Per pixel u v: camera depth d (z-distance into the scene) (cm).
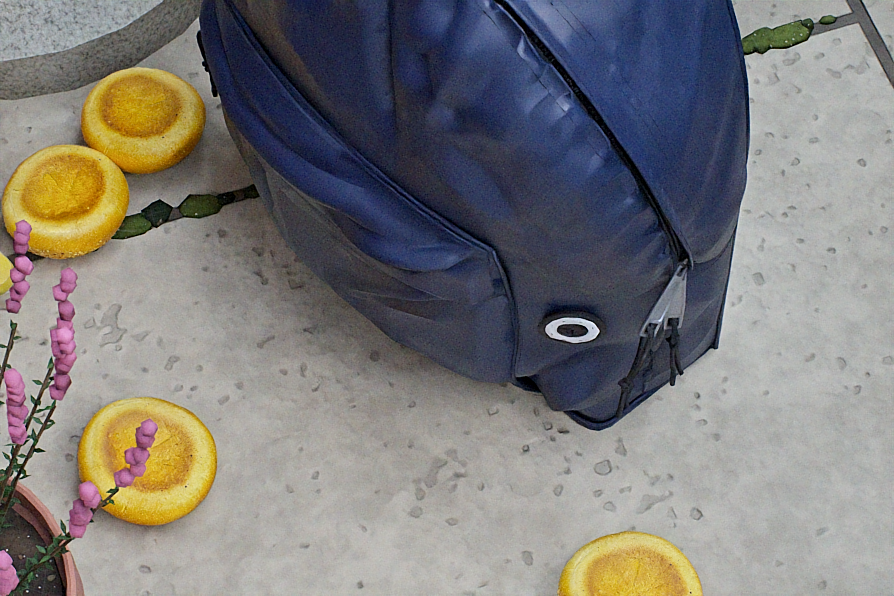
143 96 137.1
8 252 135.8
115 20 139.1
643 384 126.7
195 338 132.2
